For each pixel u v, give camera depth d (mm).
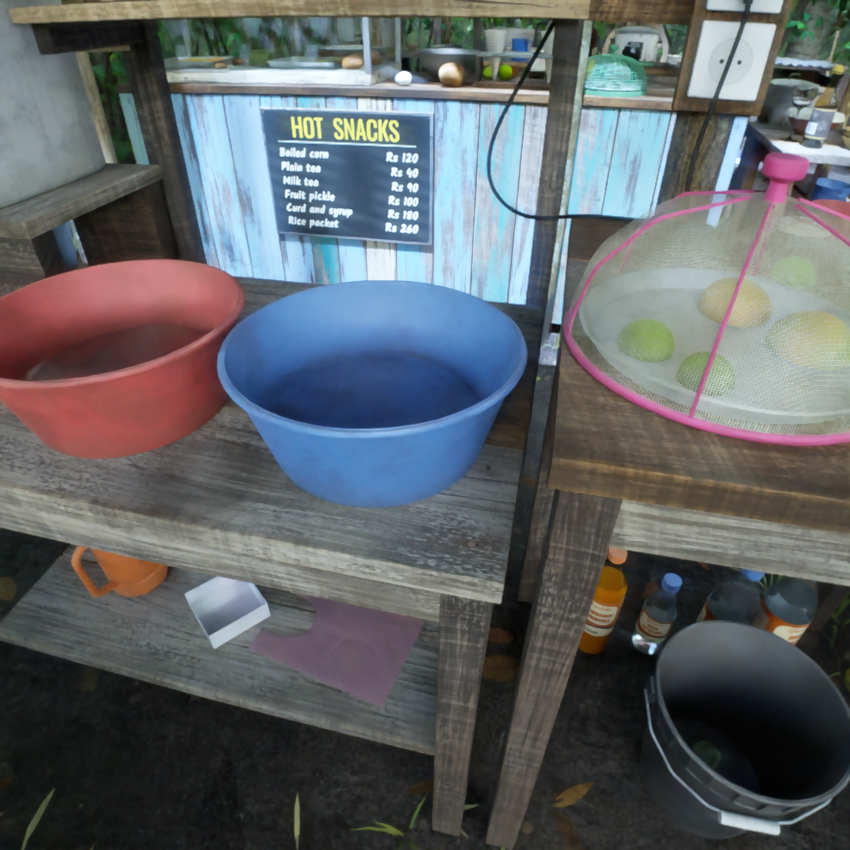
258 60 2122
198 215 2342
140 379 561
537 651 565
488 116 1883
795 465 398
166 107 891
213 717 1093
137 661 896
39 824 937
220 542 559
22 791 977
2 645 1205
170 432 636
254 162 2156
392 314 719
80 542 647
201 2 599
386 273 2308
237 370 586
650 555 1414
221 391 681
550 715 633
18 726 1068
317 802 976
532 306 935
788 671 930
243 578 610
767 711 977
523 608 1294
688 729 1069
